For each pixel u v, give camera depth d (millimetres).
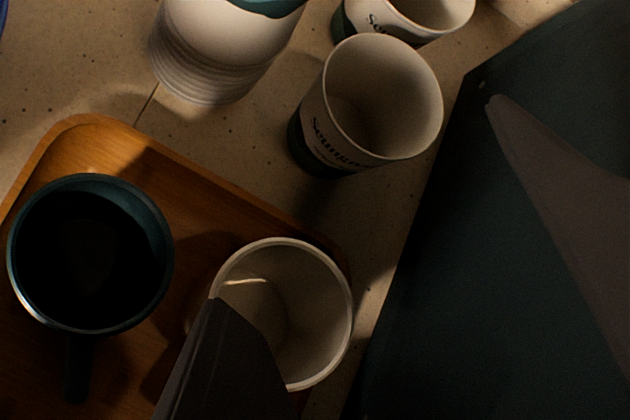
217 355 93
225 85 385
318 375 313
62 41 386
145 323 370
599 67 316
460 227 373
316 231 408
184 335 365
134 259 369
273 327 394
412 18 459
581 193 53
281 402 99
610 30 321
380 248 445
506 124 71
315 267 339
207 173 388
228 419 88
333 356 321
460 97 474
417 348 349
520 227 316
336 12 446
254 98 430
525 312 279
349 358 420
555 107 339
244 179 416
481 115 420
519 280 295
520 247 307
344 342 322
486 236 342
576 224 51
